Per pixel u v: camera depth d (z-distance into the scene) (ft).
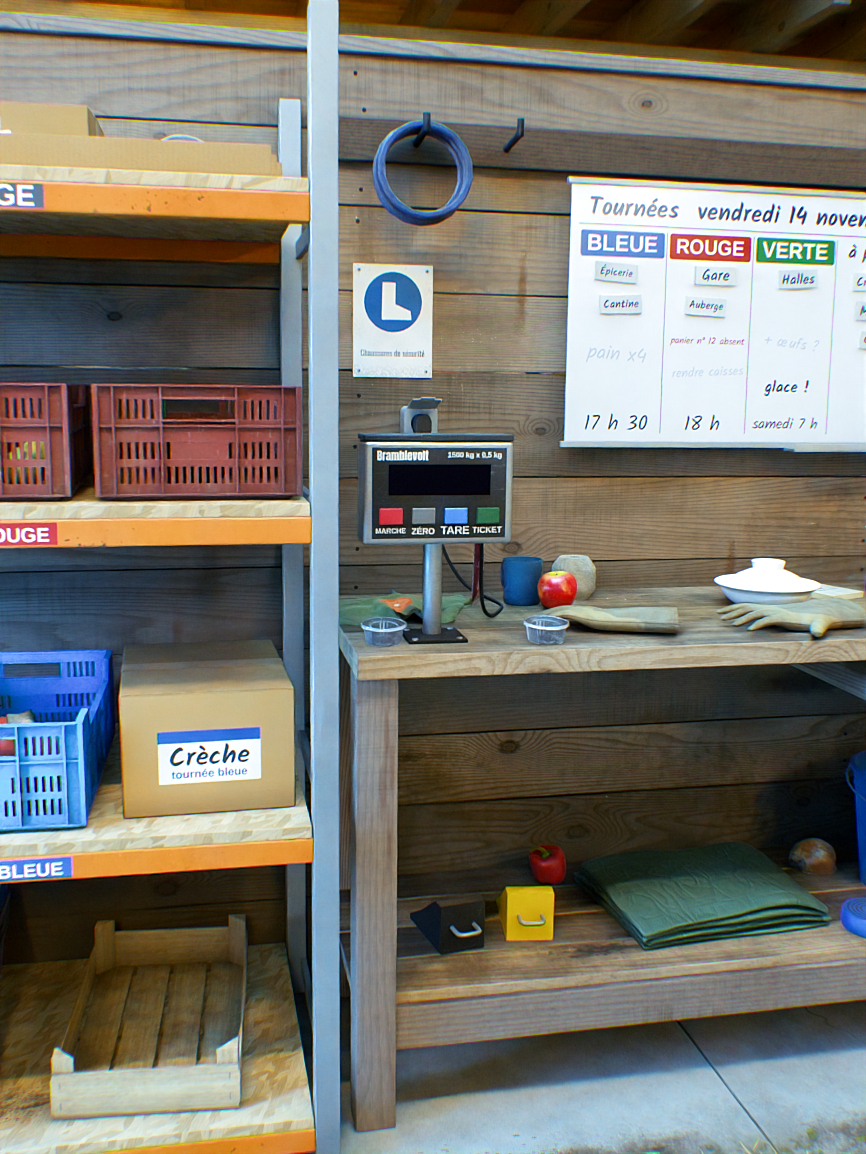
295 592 7.525
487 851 8.262
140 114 6.998
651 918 7.085
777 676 8.504
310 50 5.215
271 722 5.977
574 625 6.824
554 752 8.243
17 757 5.601
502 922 7.295
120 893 7.765
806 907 7.318
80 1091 6.012
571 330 7.602
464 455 6.167
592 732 8.277
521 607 7.369
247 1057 6.646
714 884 7.428
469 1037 6.591
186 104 7.041
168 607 7.523
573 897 7.741
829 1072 7.119
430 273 7.491
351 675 6.224
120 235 6.899
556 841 8.359
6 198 5.060
